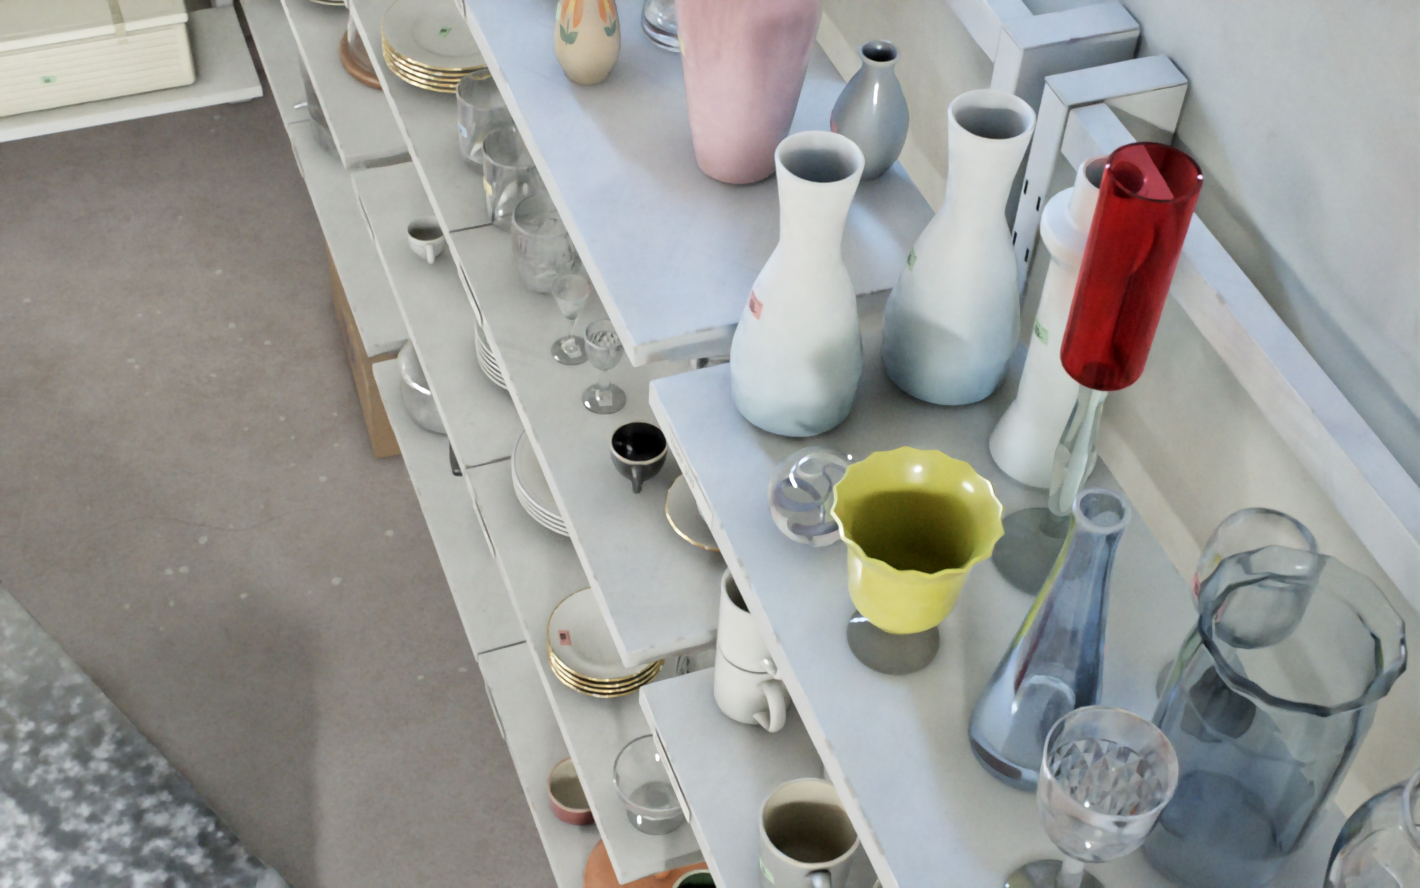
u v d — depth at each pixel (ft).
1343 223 3.989
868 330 5.039
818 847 5.201
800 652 4.101
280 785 9.497
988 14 4.581
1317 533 4.345
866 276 4.924
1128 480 5.138
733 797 5.337
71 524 10.561
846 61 6.313
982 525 3.864
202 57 12.189
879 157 5.071
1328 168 3.994
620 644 5.699
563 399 6.347
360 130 9.276
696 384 4.632
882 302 4.925
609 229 5.002
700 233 5.008
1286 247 4.201
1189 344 4.680
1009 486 4.454
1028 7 5.056
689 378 4.645
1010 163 4.151
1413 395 3.901
